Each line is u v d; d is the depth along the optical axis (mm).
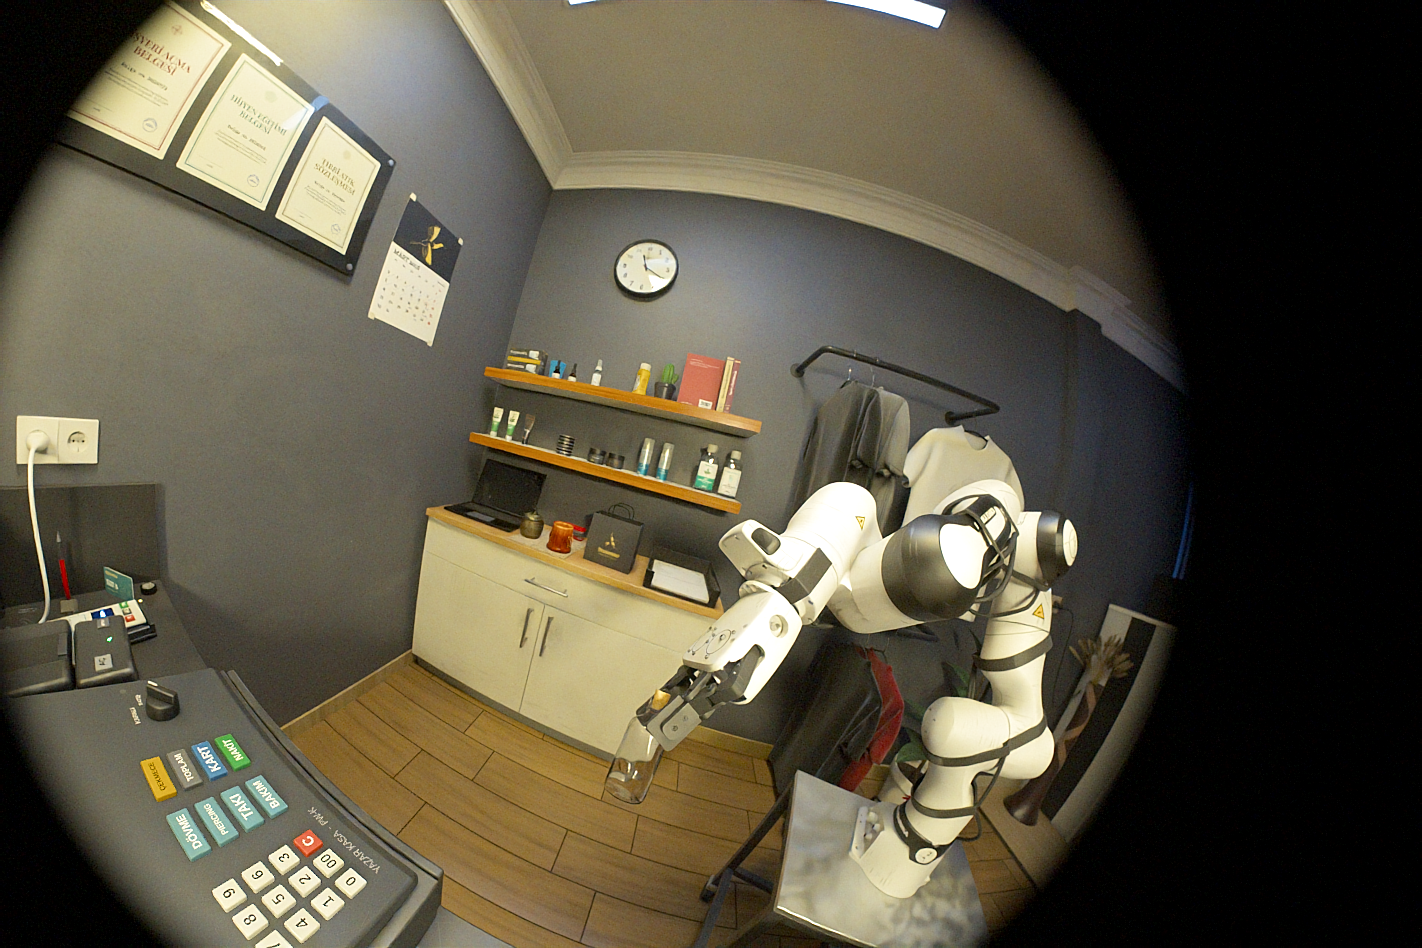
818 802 475
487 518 1348
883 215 1003
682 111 975
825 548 293
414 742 1014
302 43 336
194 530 528
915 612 214
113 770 85
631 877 673
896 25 322
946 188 738
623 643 1081
